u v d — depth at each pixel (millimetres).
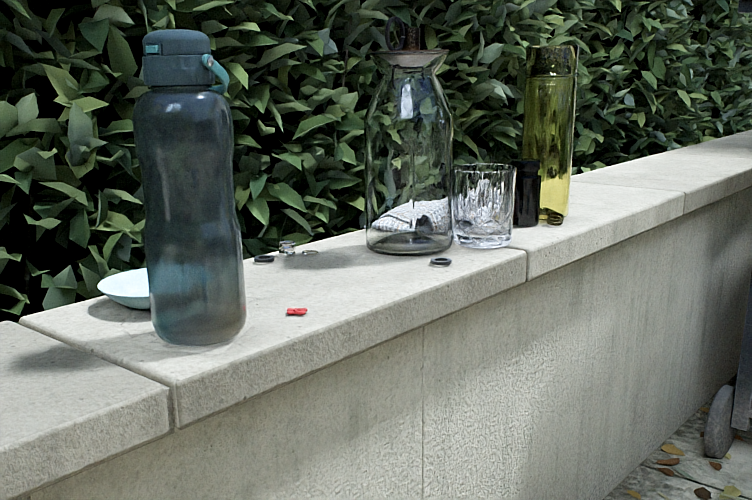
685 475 1517
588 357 1277
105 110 1163
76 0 1098
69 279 953
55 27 1049
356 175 1462
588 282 1222
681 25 2353
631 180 1527
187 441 671
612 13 2069
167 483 663
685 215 1496
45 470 541
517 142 1890
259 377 679
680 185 1459
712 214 1616
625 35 2063
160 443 649
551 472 1253
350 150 1352
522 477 1177
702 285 1655
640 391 1492
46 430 537
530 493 1208
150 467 646
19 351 680
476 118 1676
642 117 2227
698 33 2866
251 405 720
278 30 1273
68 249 1160
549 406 1201
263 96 1221
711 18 2836
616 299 1319
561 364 1205
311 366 727
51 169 960
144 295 814
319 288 849
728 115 2802
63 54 999
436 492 997
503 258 962
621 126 2326
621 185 1474
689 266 1569
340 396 815
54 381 614
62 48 993
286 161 1293
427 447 961
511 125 1768
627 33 2062
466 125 1690
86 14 1113
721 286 1759
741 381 1520
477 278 917
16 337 715
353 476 858
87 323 750
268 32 1202
